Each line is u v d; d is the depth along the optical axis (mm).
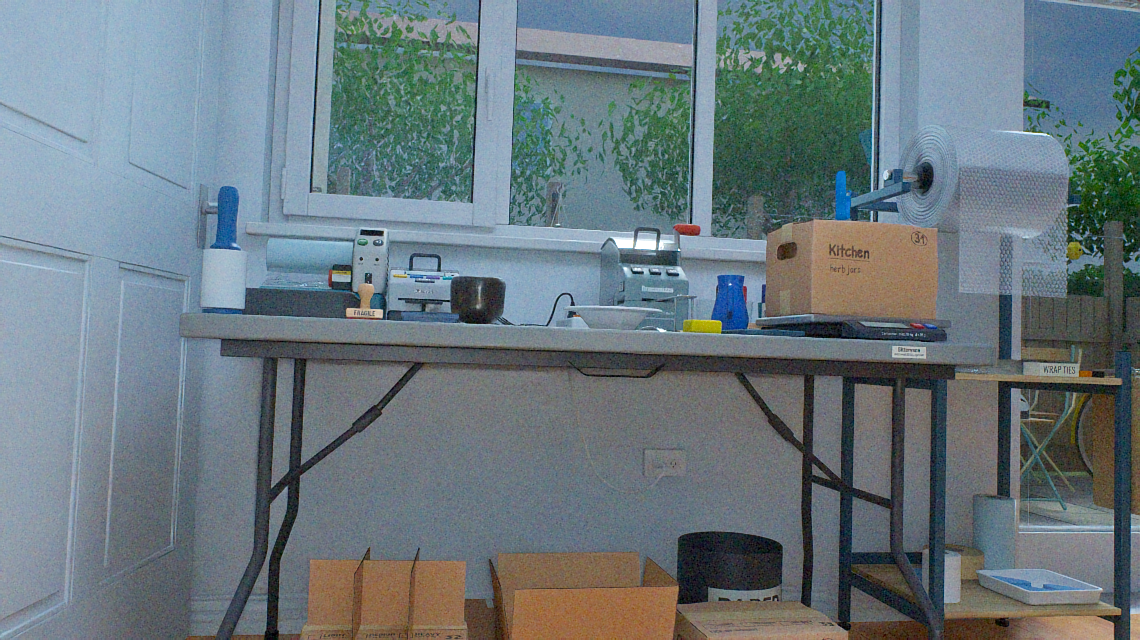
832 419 2420
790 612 1769
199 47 2008
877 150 2616
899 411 1797
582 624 1538
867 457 2434
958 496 2478
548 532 2266
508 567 1753
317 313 1582
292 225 2147
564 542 2273
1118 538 2014
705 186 2483
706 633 1631
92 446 1580
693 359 1640
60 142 1452
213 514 2123
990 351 1686
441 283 1909
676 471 2309
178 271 1926
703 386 2358
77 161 1493
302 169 2266
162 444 1883
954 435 2484
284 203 2255
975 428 2497
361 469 2190
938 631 1709
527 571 1759
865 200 2289
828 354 1626
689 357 1639
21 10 1324
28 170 1352
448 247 2252
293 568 2151
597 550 2287
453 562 1615
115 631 1694
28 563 1396
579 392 2297
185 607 2034
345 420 2188
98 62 1563
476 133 2355
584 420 2296
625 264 2011
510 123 2391
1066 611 1971
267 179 2242
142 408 1780
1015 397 2524
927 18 2526
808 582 2272
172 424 1931
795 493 2391
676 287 1969
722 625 1674
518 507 2255
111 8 1590
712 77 2501
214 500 2125
